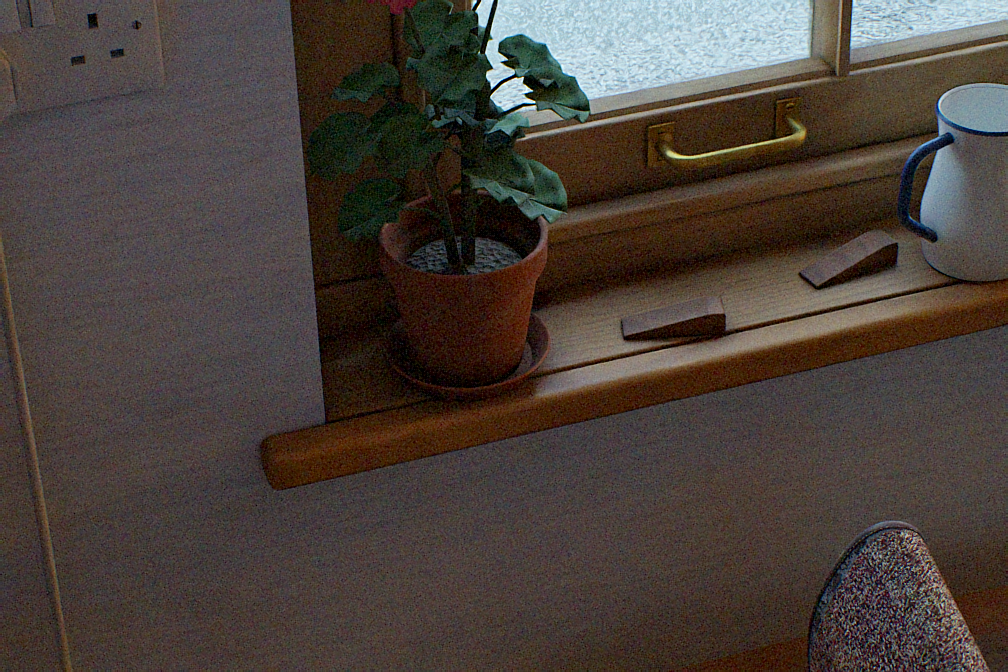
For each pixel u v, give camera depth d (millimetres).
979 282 1657
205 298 1471
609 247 1665
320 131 1487
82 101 1365
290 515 1581
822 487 1724
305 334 1509
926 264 1678
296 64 1516
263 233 1461
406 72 1534
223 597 1598
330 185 1571
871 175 1700
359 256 1607
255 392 1520
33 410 1473
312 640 1643
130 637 1590
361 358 1604
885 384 1692
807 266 1681
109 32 1348
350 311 1623
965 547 1805
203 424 1520
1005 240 1635
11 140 1373
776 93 1665
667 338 1612
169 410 1506
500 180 1509
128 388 1487
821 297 1648
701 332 1612
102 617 1574
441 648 1686
